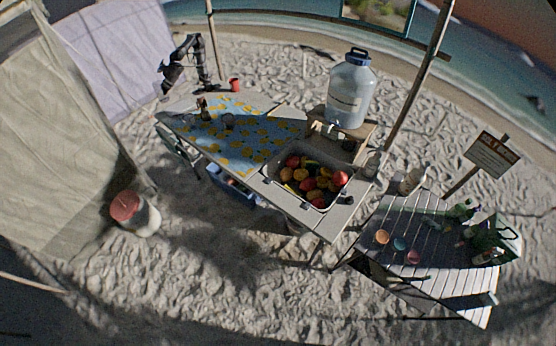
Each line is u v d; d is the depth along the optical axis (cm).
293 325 112.8
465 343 82.8
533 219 134.2
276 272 135.7
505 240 52.7
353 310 116.2
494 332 79.1
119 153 127.9
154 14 206.3
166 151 211.0
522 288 92.8
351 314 114.6
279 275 134.3
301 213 77.0
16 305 84.2
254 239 151.1
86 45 159.6
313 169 97.0
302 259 140.9
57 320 91.9
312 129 100.6
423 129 229.1
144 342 98.9
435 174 183.6
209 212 165.4
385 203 86.9
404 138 217.0
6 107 44.4
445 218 79.8
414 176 77.3
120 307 112.7
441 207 83.6
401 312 110.5
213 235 153.1
